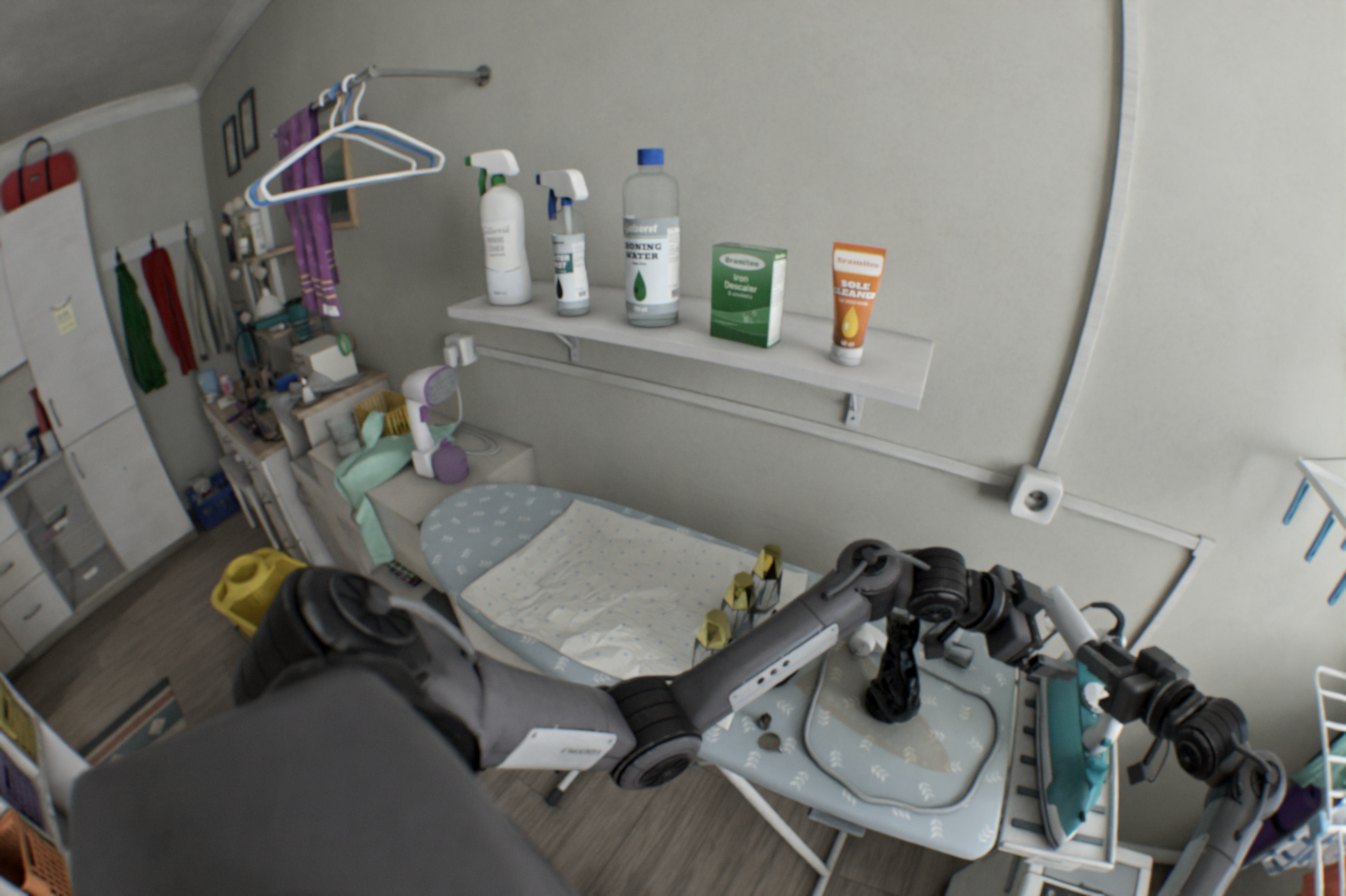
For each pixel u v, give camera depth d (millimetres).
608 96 733
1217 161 328
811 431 851
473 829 106
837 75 558
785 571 837
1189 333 457
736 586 647
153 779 90
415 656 242
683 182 757
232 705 1352
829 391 812
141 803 80
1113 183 432
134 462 1693
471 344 1203
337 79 1016
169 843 75
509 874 97
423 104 924
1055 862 392
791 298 768
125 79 977
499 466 1195
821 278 727
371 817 104
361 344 1549
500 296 811
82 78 696
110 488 1576
